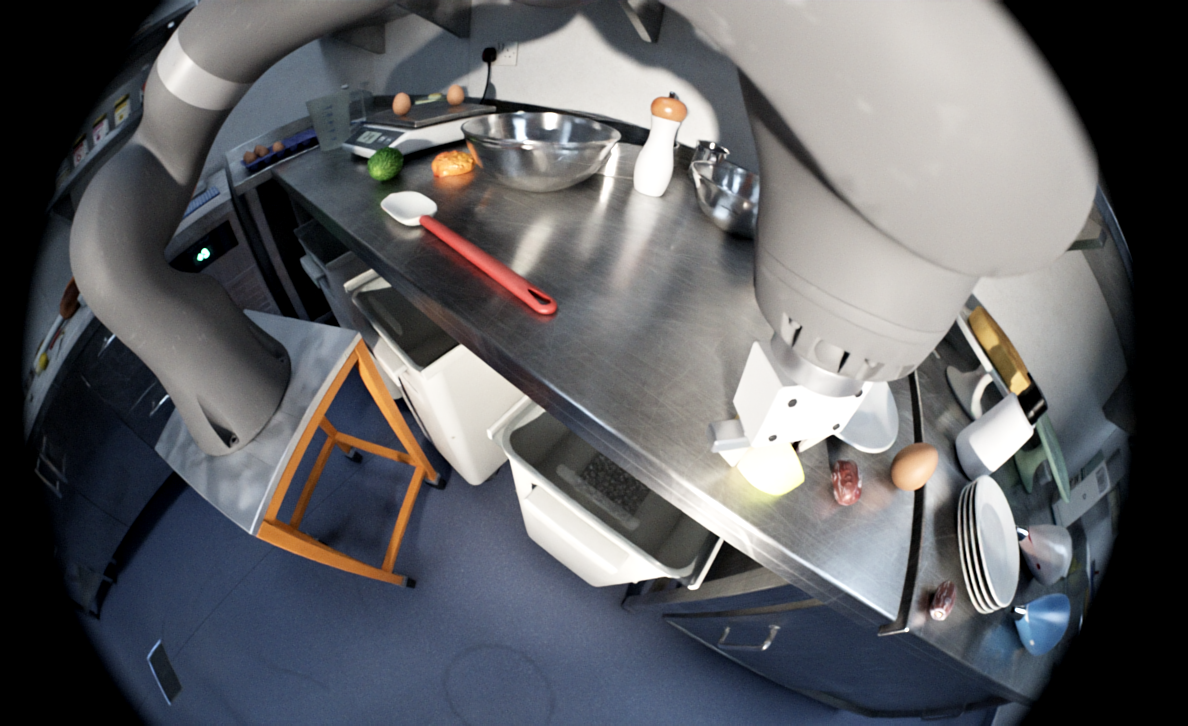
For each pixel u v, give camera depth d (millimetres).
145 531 511
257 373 349
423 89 986
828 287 93
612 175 565
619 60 596
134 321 137
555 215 433
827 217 79
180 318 206
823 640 326
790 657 438
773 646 447
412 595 812
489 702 648
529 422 502
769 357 161
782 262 108
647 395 263
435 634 752
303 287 1212
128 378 401
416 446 812
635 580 512
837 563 185
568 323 301
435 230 360
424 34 788
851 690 383
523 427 493
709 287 372
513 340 280
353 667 616
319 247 804
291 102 830
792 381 148
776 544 196
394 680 628
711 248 437
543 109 781
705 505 220
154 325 168
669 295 349
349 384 1231
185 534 629
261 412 354
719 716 648
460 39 750
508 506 1045
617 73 624
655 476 238
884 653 247
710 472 227
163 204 136
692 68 525
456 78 876
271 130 839
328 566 796
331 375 442
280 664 523
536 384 268
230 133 665
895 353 89
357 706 534
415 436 1145
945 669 114
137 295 131
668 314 328
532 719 631
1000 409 197
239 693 362
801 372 141
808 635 344
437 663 697
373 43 855
